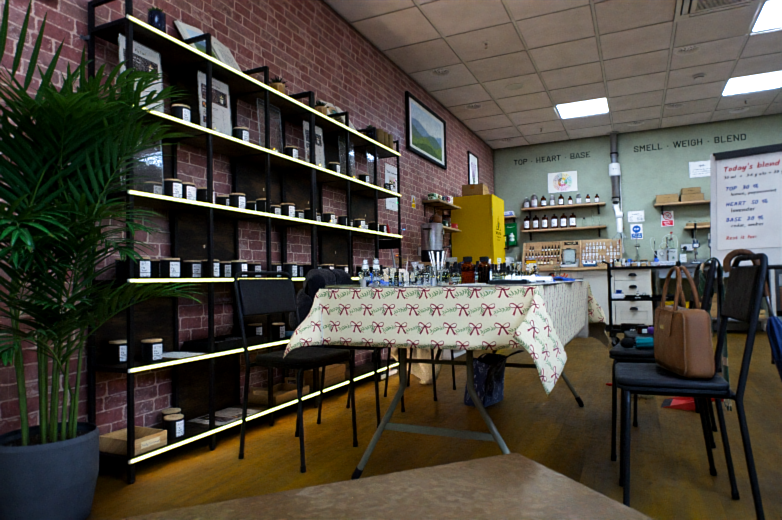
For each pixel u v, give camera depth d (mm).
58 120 1520
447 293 1724
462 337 1695
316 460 2280
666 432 2579
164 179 2336
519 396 3432
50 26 2090
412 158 5473
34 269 1516
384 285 2056
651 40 4750
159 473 2163
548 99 6264
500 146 8443
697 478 1989
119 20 2135
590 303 3238
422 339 1755
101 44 2290
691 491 1871
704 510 1718
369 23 4327
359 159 4412
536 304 1576
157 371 2497
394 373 4357
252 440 2591
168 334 2534
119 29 2194
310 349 2483
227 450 2444
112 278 2299
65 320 1516
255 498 790
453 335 1710
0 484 1602
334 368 3473
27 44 2008
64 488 1648
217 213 2718
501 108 6581
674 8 4188
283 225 3348
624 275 7241
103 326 2228
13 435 1792
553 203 8077
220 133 2553
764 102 6542
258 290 2455
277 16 3447
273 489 1969
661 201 7393
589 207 7986
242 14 3135
